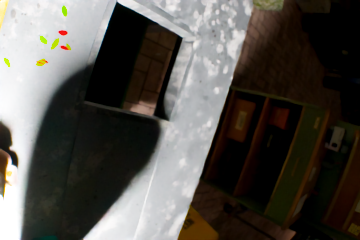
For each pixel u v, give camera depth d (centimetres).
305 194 145.2
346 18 271.9
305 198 150.7
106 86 78.2
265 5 188.5
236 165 211.1
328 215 149.0
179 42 60.6
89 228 37.7
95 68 88.5
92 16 28.8
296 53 293.9
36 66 25.6
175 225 55.6
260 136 175.3
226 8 46.7
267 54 236.8
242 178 174.3
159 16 36.7
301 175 138.6
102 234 40.2
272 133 175.2
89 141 34.0
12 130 25.2
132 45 70.4
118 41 78.1
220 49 48.9
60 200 32.5
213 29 45.8
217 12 45.2
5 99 23.6
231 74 54.1
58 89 28.6
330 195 155.2
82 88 30.9
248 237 372.0
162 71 149.1
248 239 376.6
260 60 229.6
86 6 27.7
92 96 85.7
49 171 30.3
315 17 269.4
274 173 194.7
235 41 51.8
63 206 33.2
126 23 76.4
